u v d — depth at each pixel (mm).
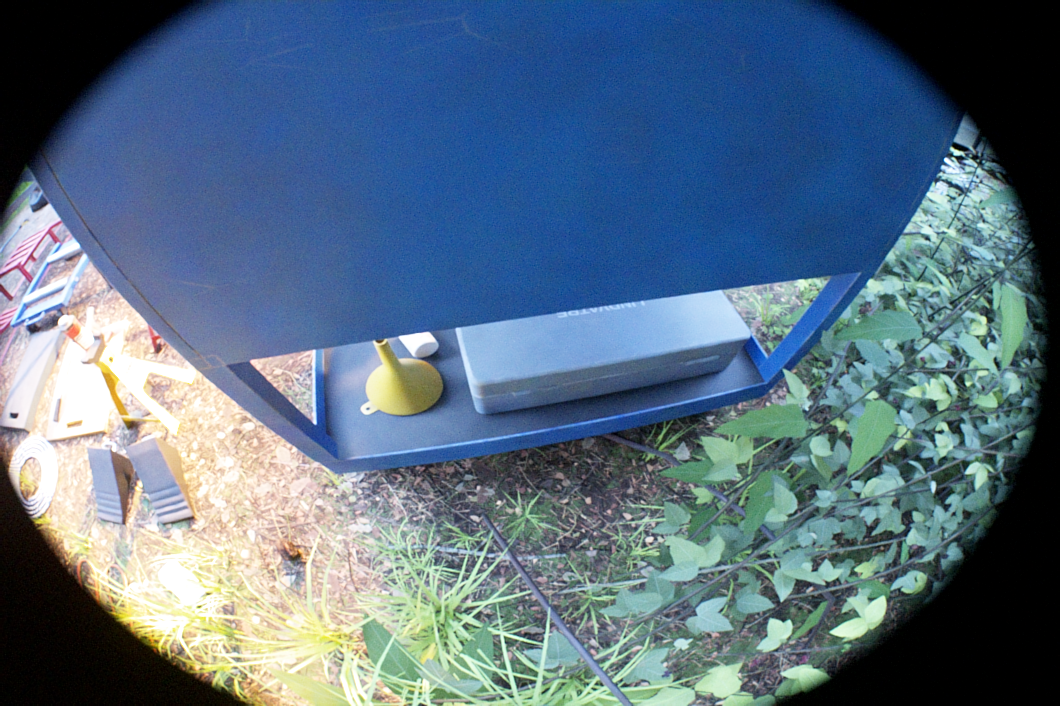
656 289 392
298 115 189
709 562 416
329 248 279
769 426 415
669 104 223
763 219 330
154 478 722
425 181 250
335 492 782
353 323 353
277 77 164
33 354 960
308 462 822
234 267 270
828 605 369
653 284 384
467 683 352
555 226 303
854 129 244
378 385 703
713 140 252
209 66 143
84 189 172
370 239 281
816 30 164
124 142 160
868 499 334
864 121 236
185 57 131
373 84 184
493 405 685
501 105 212
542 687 433
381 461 649
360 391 745
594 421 661
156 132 164
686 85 211
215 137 183
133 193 192
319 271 295
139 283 254
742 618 394
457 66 184
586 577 611
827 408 873
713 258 366
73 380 920
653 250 344
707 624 381
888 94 208
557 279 355
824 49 178
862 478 540
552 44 180
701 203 305
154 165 182
